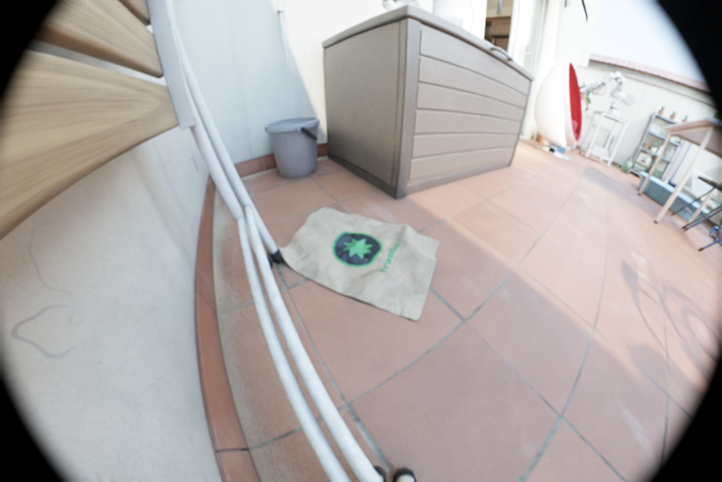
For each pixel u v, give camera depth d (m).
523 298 0.350
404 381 0.256
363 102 0.601
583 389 0.185
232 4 0.425
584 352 0.233
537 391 0.208
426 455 0.172
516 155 1.311
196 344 0.217
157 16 0.096
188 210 0.385
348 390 0.248
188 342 0.203
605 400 0.157
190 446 0.103
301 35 0.625
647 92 1.325
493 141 0.789
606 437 0.116
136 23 0.072
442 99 0.519
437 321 0.332
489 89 0.591
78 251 0.079
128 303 0.122
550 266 0.413
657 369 0.147
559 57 1.702
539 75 1.814
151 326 0.144
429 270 0.404
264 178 0.825
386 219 0.572
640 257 0.402
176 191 0.331
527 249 0.467
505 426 0.182
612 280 0.348
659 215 0.582
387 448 0.184
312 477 0.154
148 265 0.177
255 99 0.703
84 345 0.062
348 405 0.231
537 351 0.259
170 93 0.153
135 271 0.148
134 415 0.073
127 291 0.126
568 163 1.447
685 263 0.335
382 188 0.693
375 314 0.348
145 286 0.158
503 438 0.170
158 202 0.242
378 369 0.272
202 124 0.224
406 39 0.365
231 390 0.231
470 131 0.665
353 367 0.275
